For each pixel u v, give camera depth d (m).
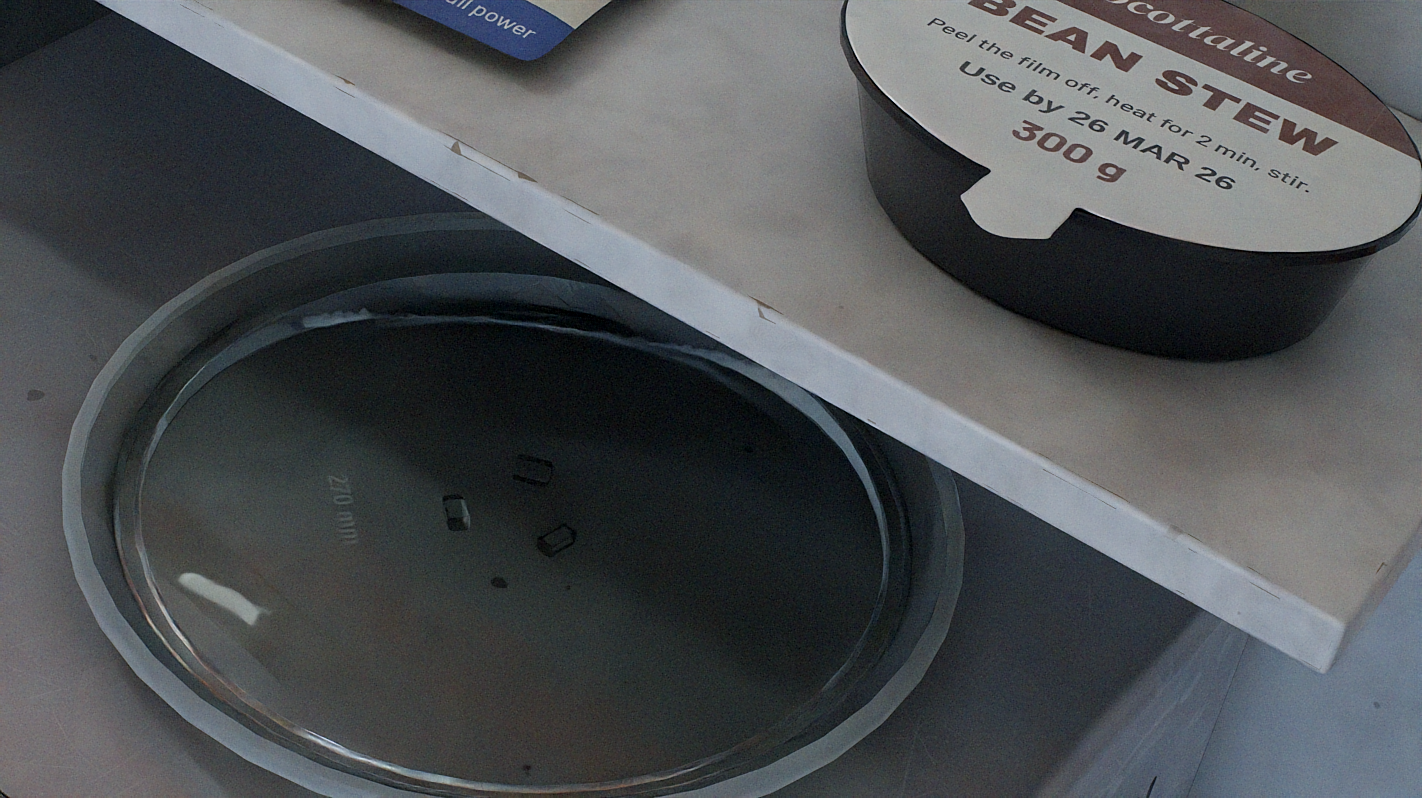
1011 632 0.759
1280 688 0.923
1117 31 0.698
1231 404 0.651
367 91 0.711
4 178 0.869
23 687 0.690
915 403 0.640
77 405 0.783
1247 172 0.650
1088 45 0.689
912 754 0.716
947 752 0.718
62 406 0.782
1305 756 0.931
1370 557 0.612
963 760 0.716
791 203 0.695
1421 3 0.758
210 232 0.860
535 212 0.690
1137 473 0.625
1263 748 0.942
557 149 0.700
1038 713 0.734
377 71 0.719
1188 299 0.642
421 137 0.703
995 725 0.729
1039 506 0.632
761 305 0.658
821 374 0.655
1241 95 0.681
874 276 0.674
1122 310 0.650
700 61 0.745
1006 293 0.665
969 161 0.638
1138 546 0.618
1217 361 0.665
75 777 0.668
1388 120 0.682
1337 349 0.676
